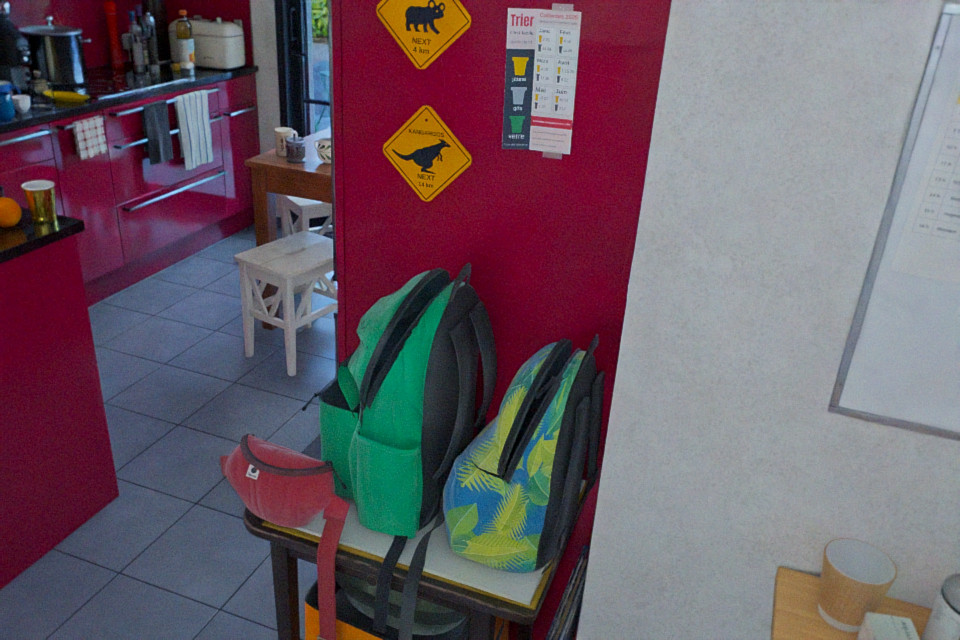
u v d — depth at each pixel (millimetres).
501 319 1675
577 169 1494
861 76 1078
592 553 1549
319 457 1756
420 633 1608
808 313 1226
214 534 2469
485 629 1471
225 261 4345
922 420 1216
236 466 1528
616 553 1529
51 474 2311
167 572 2320
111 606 2198
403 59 1530
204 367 3348
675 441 1391
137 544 2413
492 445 1378
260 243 3496
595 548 1542
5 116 3096
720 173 1191
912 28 1037
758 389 1301
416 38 1501
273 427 2991
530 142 1504
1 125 3063
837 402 1246
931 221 1105
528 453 1333
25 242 2052
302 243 3405
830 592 1259
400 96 1561
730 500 1398
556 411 1322
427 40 1495
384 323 1402
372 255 1726
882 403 1227
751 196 1188
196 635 2129
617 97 1418
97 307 3780
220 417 3030
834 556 1305
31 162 3244
